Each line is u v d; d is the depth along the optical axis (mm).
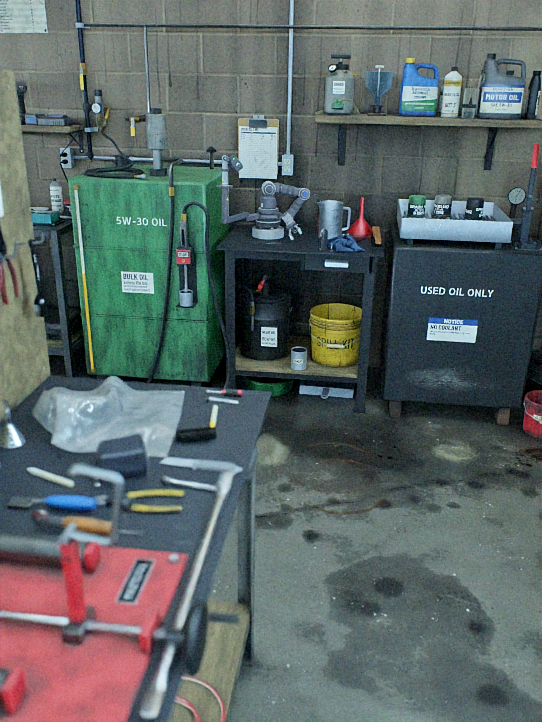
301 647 2204
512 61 3381
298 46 3669
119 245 3509
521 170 3757
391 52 3621
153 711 911
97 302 3646
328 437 3474
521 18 3483
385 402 3853
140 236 3476
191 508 1367
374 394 3946
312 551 2646
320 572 2536
